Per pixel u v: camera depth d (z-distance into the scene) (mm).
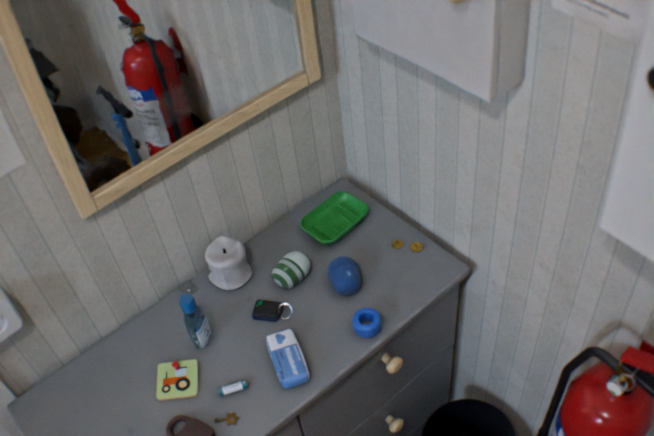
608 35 727
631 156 633
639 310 932
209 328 1149
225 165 1181
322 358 1108
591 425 898
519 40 820
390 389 1306
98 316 1161
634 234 685
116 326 1205
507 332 1264
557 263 1034
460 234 1214
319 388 1069
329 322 1156
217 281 1222
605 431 886
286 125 1231
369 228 1296
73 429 1055
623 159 644
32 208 957
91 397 1096
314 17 1134
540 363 1227
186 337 1165
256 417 1044
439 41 860
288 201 1348
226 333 1163
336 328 1146
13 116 860
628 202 669
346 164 1410
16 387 1109
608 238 911
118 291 1164
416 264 1223
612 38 725
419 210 1282
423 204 1259
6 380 1085
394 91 1134
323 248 1274
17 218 947
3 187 905
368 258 1245
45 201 967
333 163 1379
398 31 914
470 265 1243
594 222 918
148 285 1207
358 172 1389
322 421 1180
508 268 1150
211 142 1132
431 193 1217
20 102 857
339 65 1223
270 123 1201
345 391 1176
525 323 1198
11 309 977
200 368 1118
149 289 1214
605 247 925
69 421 1066
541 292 1109
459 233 1215
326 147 1338
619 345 1010
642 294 910
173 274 1236
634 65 721
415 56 916
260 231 1338
